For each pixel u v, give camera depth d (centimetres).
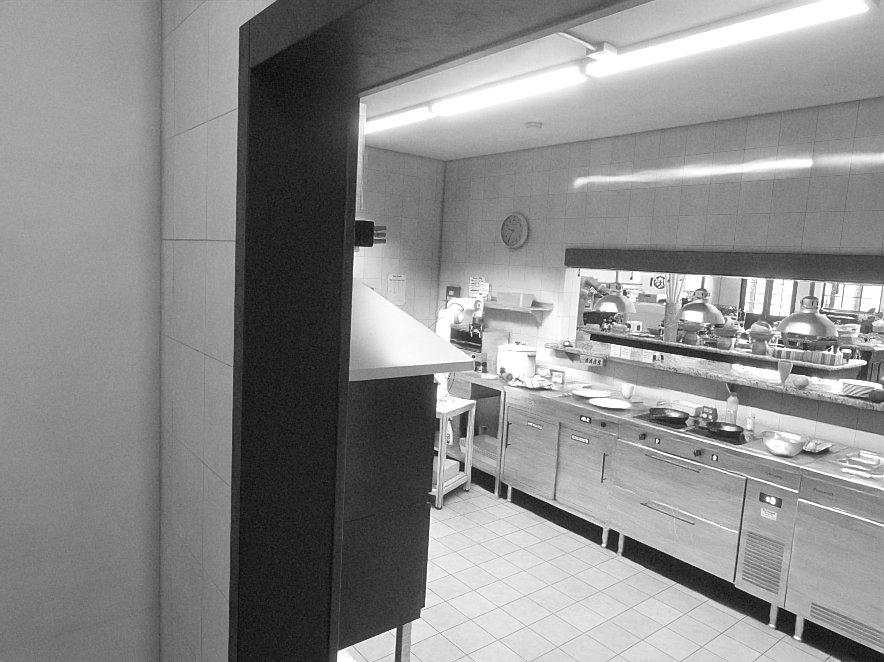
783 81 308.0
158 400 132.3
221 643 105.1
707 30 243.1
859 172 332.3
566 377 496.0
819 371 664.2
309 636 104.2
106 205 121.3
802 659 290.0
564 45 276.1
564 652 284.9
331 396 100.9
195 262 110.2
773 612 313.5
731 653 291.5
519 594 333.1
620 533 385.0
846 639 308.6
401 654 210.6
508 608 318.8
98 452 126.1
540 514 443.1
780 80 306.8
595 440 396.4
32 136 112.4
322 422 100.5
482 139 493.1
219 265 100.3
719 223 393.6
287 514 98.6
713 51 272.9
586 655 283.6
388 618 202.1
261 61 82.5
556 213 499.2
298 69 84.8
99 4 116.3
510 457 454.7
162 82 123.5
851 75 293.5
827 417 348.0
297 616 102.2
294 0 74.0
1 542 117.5
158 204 127.2
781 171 363.4
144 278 127.4
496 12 61.9
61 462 122.1
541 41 272.8
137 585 134.5
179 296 118.6
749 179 378.1
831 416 346.4
